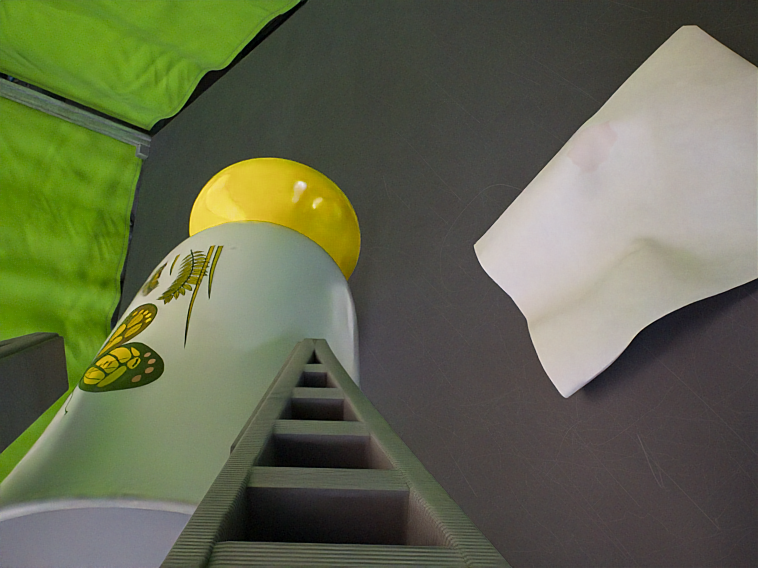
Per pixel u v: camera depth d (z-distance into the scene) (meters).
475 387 0.390
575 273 0.352
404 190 0.489
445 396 0.408
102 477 0.078
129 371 0.102
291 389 0.071
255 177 0.182
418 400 0.426
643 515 0.296
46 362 0.096
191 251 0.140
